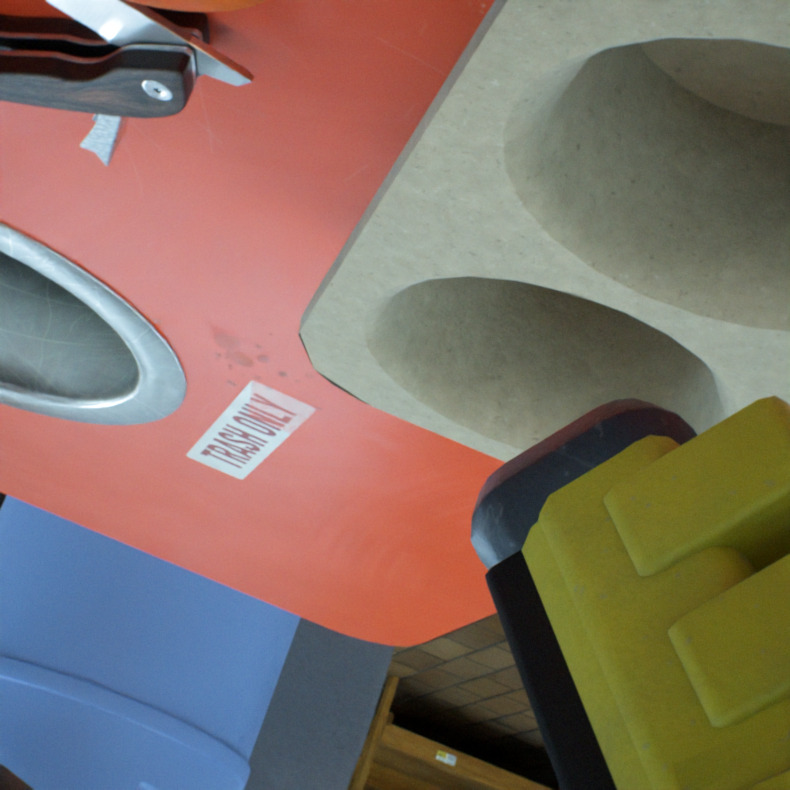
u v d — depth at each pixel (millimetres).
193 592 2138
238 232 487
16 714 2044
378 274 376
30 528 2182
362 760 4509
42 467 769
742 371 362
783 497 80
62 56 404
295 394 588
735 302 343
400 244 360
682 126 350
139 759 2057
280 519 725
